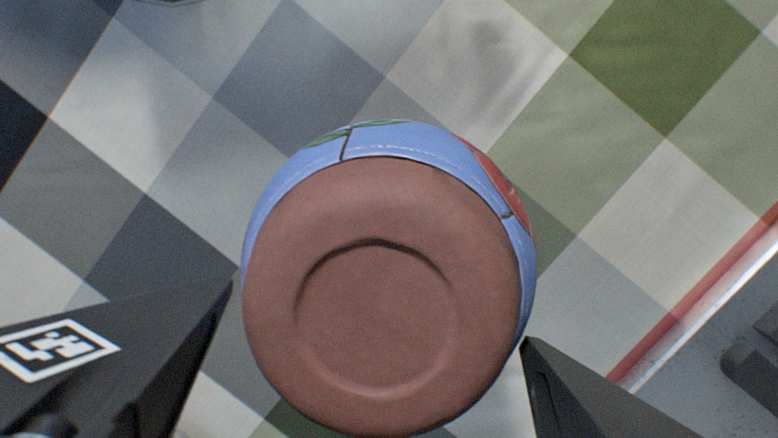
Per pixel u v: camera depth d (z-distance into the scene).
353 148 0.101
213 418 0.235
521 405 0.225
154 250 0.223
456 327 0.086
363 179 0.086
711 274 0.210
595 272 0.213
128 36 0.209
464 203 0.087
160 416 0.075
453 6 0.199
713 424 0.207
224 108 0.211
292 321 0.088
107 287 0.228
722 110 0.199
